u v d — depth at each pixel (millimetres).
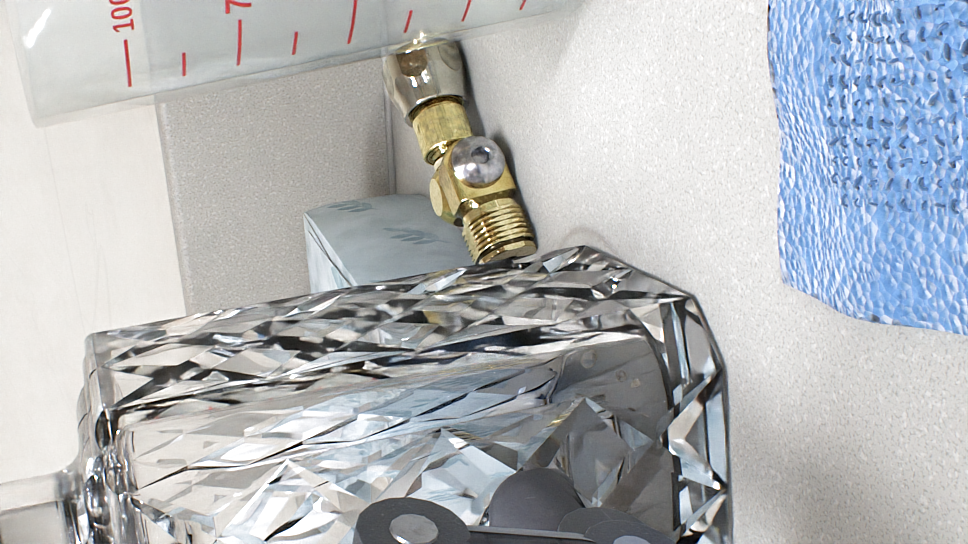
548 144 373
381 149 556
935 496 223
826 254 231
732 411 291
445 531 185
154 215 560
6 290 556
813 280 238
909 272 209
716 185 279
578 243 364
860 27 209
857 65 210
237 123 532
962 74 189
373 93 543
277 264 567
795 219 240
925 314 207
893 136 206
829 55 216
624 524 194
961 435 213
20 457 595
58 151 534
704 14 271
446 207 415
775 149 253
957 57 189
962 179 195
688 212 295
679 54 285
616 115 323
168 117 522
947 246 200
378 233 474
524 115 388
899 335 225
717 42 268
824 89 219
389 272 439
